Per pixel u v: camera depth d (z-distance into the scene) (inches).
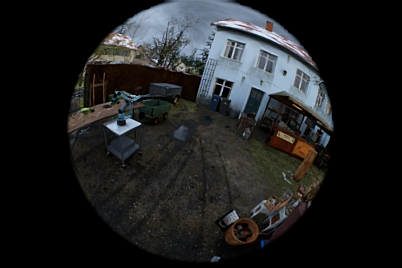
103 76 100.63
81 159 47.61
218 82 253.66
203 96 267.32
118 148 59.87
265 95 222.57
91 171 46.07
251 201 64.62
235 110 238.16
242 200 64.80
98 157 58.32
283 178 93.71
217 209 56.00
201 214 51.14
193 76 262.01
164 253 25.66
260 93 230.62
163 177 67.97
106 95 119.60
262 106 232.89
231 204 60.78
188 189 65.21
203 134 138.40
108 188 44.14
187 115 183.14
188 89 277.42
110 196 40.73
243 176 87.94
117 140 65.05
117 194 44.17
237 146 134.07
